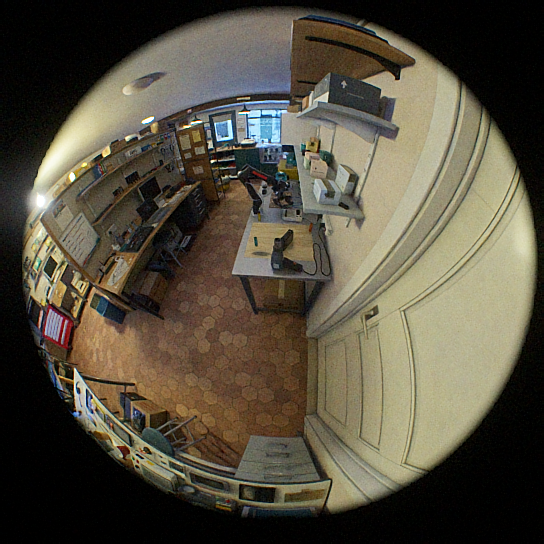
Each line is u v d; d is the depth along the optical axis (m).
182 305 1.577
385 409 0.285
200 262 1.989
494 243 0.078
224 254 2.085
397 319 0.401
